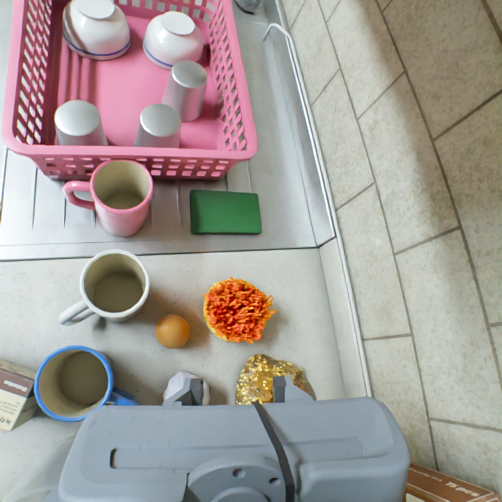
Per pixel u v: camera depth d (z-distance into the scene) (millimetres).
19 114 335
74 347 291
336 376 485
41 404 266
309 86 553
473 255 296
